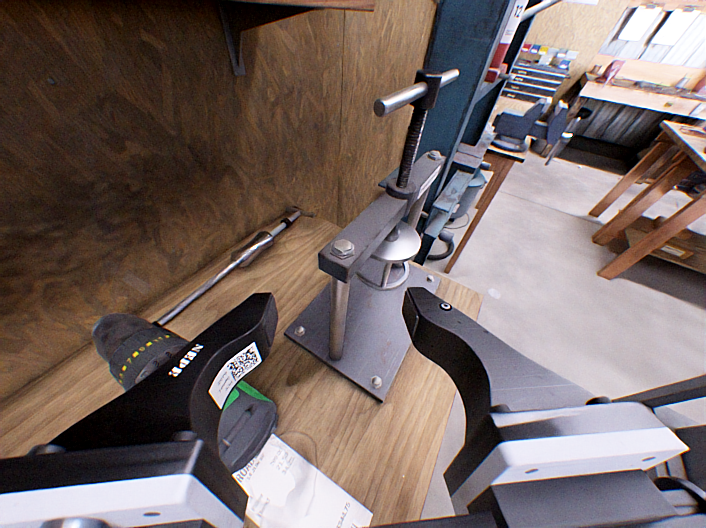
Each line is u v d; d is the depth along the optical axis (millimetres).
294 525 303
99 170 343
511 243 2129
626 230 2036
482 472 60
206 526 53
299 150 668
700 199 1415
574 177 3178
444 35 435
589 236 2302
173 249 486
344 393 409
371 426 380
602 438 54
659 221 2083
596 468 57
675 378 1412
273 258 600
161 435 60
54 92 282
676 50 2955
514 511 53
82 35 281
